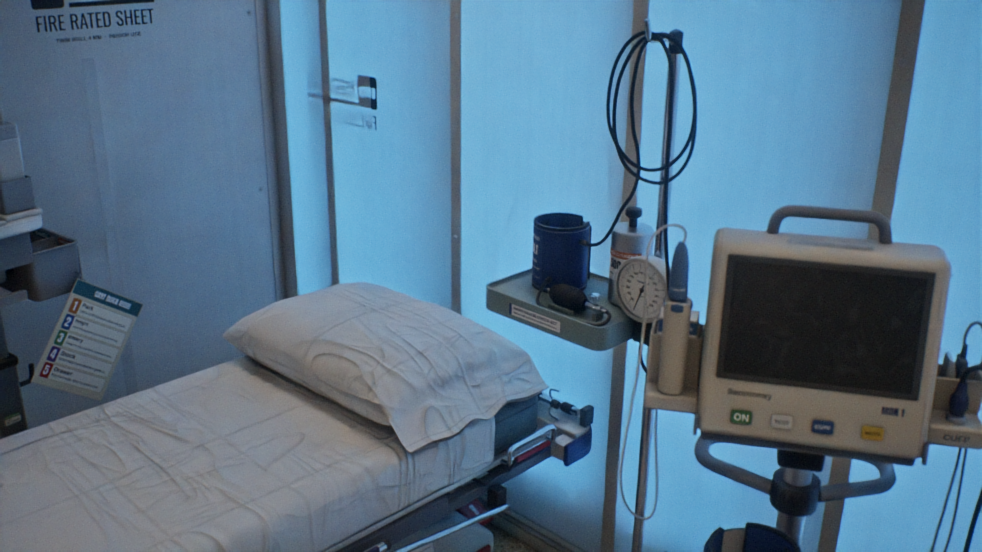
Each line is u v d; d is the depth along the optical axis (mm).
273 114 3168
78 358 2420
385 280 2954
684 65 2003
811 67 1804
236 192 3148
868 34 1710
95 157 2774
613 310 1785
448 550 2213
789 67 1837
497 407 2134
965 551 1202
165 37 2836
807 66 1809
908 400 1153
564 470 2578
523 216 2455
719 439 1239
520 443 2195
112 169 2822
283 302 2366
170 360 3130
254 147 3152
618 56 1570
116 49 2738
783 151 1889
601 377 2395
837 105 1785
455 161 2585
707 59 1961
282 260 3346
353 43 2782
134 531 1710
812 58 1798
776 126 1887
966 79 1609
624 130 2156
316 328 2205
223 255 3174
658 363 1268
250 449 1983
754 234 1207
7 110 2566
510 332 2599
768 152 1914
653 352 1265
